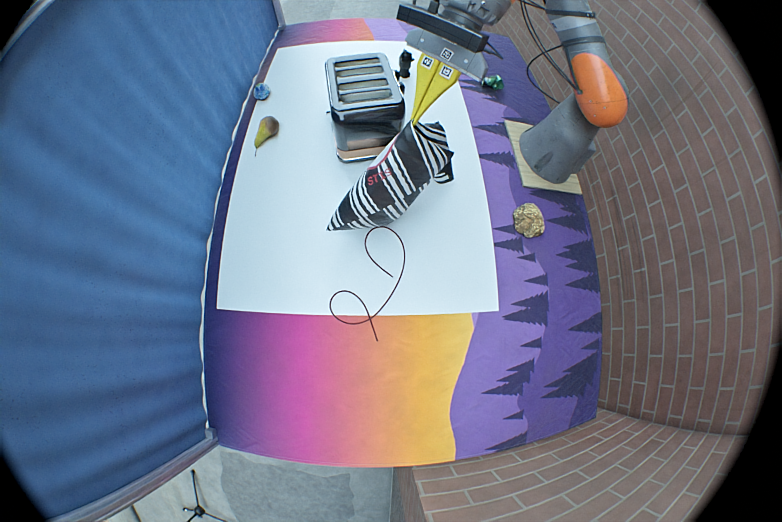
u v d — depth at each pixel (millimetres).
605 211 837
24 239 121
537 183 742
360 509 1138
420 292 671
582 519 196
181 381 512
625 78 526
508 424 576
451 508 395
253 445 564
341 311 661
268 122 736
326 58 900
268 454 559
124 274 369
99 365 263
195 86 525
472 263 689
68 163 201
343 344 641
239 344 637
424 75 345
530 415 579
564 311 652
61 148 176
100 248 301
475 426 580
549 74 1051
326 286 676
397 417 593
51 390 129
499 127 809
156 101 395
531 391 598
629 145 628
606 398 694
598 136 807
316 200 734
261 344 639
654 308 539
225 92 689
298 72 879
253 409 593
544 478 415
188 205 587
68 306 213
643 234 616
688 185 361
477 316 656
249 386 609
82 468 115
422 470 598
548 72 1054
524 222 688
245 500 1120
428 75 341
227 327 648
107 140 282
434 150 459
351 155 722
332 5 2341
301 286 676
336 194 738
